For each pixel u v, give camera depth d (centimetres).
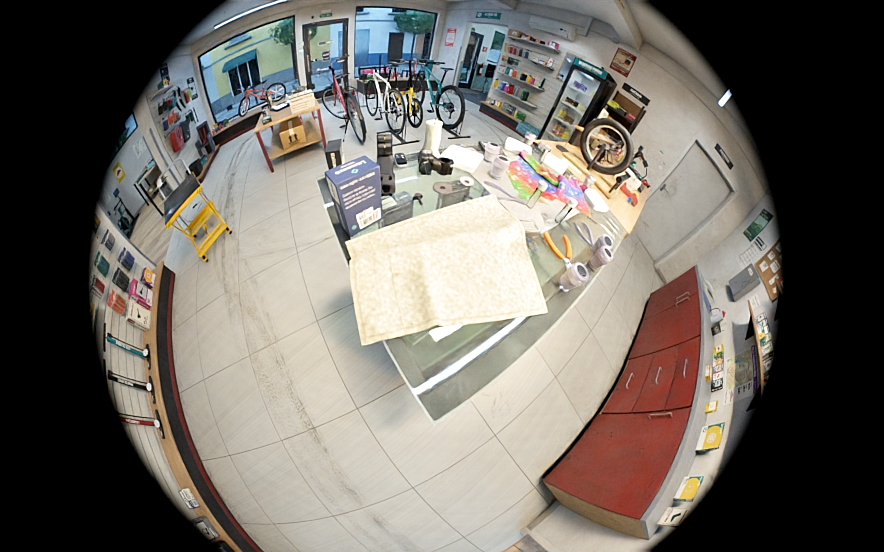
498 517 64.4
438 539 53.4
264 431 71.4
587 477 52.3
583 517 39.1
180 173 110.8
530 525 56.9
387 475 76.5
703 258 117.3
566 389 113.5
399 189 178.6
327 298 121.0
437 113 261.2
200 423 51.5
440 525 60.5
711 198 82.9
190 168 125.6
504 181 53.8
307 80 267.6
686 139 80.3
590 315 146.0
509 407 105.2
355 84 346.2
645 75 74.9
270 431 72.9
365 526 53.4
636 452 41.5
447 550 47.4
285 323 107.6
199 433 46.4
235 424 65.6
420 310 31.5
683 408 34.9
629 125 154.7
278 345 100.1
